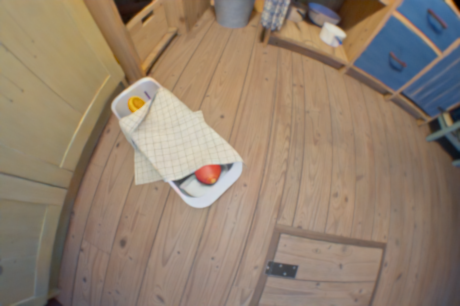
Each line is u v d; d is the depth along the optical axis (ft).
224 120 1.869
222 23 2.457
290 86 2.018
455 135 1.152
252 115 1.881
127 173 1.723
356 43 1.553
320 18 1.877
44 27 0.611
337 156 1.702
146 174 1.702
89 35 1.033
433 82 0.966
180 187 1.471
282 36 1.964
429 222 1.256
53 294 1.154
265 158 1.724
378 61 1.452
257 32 2.443
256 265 1.411
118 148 1.815
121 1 1.806
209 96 1.977
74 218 1.577
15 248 0.746
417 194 1.443
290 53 2.253
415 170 1.566
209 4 2.779
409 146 1.704
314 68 2.152
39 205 1.043
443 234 1.100
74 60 1.034
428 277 0.933
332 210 1.521
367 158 1.677
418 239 1.219
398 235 1.312
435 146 1.678
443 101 1.005
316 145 1.751
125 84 1.966
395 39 0.989
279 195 1.605
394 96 1.854
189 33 2.454
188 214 1.584
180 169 1.342
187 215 1.581
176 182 1.521
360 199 1.528
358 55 1.592
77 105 1.280
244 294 1.322
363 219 1.452
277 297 1.286
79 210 1.606
